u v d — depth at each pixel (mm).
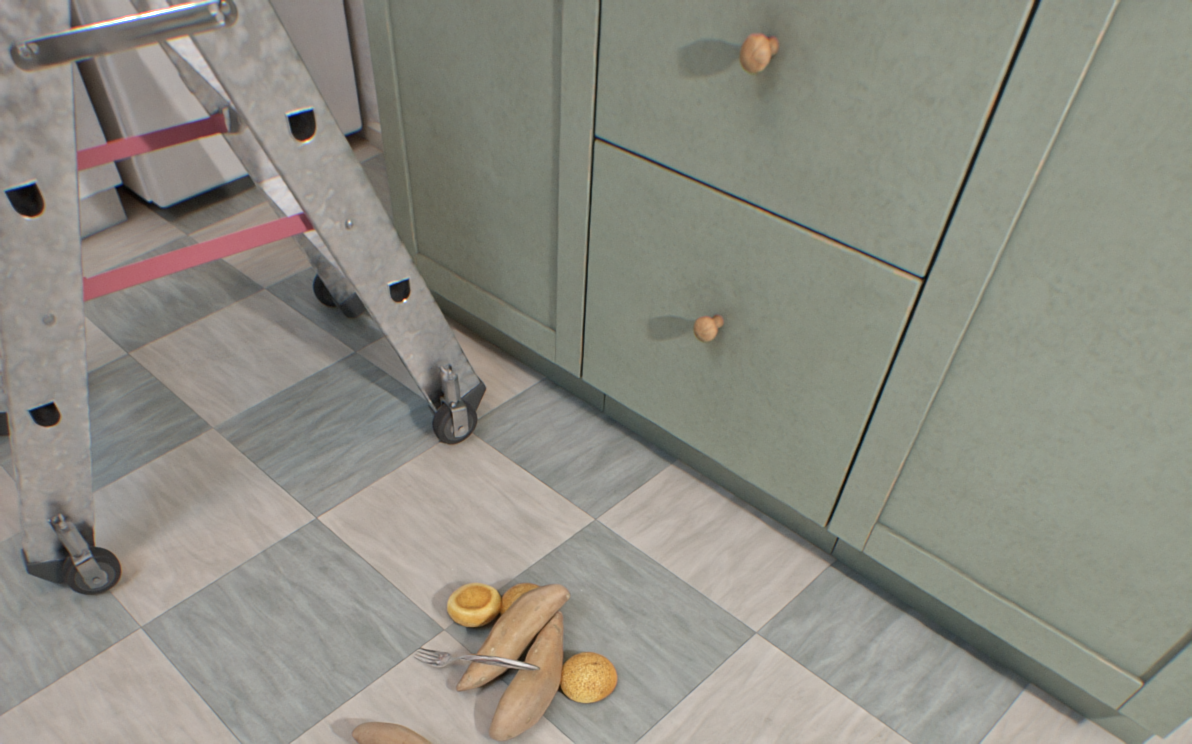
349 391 1481
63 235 903
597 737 1068
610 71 958
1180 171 645
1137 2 606
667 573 1225
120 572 1206
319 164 996
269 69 897
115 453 1396
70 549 1136
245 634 1171
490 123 1151
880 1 720
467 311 1552
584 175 1077
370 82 1930
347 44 1855
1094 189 693
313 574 1233
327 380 1501
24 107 807
